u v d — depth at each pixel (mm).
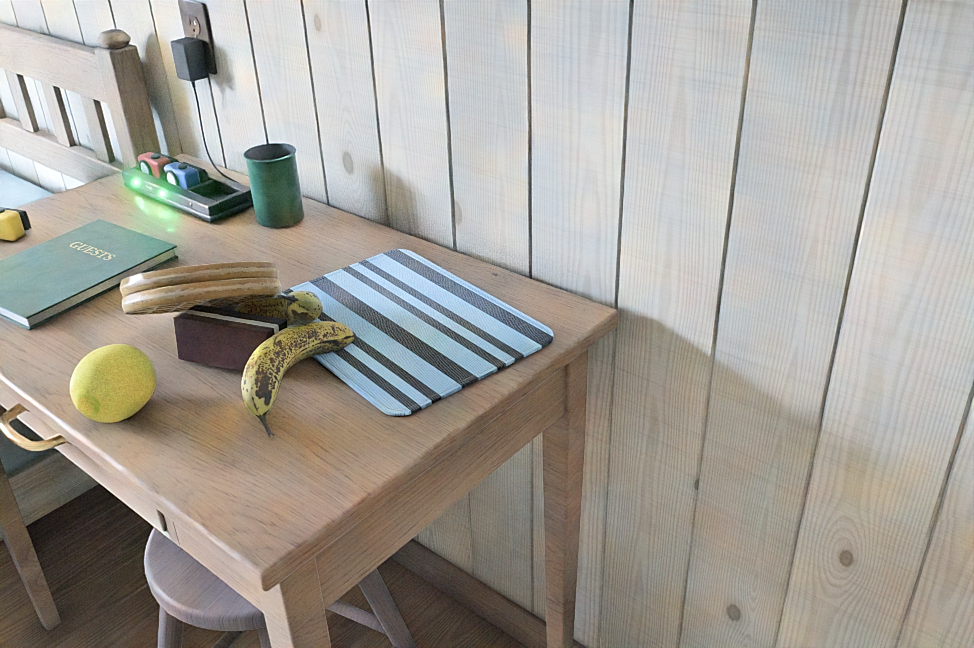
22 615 1664
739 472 1098
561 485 1185
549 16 1001
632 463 1214
